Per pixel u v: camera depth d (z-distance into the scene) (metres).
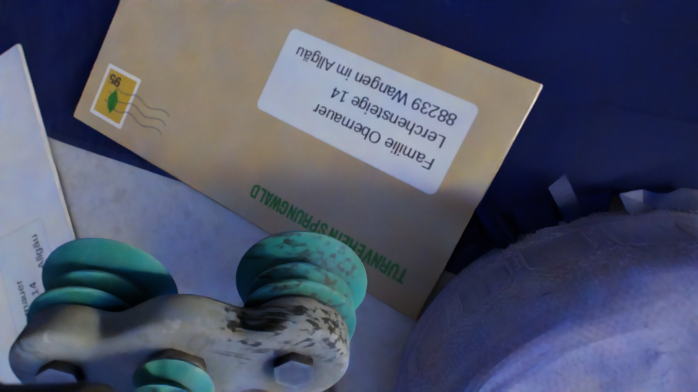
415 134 0.199
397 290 0.199
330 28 0.213
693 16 0.171
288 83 0.219
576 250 0.148
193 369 0.089
